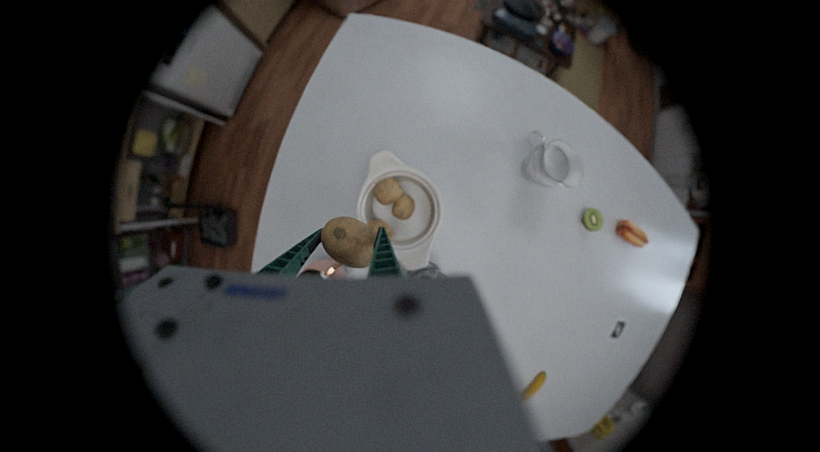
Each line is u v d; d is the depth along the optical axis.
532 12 0.669
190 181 1.279
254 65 1.089
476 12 1.058
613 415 0.682
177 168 0.998
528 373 0.462
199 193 1.294
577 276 0.420
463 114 0.377
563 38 0.740
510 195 0.398
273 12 0.903
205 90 0.821
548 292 0.426
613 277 0.420
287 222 0.413
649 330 0.450
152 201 0.928
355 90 0.372
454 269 0.421
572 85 1.122
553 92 0.360
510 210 0.402
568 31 0.771
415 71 0.365
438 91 0.371
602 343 0.452
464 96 0.371
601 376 0.475
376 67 0.364
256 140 1.235
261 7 0.784
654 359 0.853
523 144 0.382
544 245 0.411
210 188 1.287
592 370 0.468
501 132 0.380
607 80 1.087
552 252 0.413
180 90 0.646
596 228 0.361
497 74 0.360
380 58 0.360
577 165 0.288
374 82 0.370
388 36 0.351
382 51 0.357
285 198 0.406
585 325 0.441
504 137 0.382
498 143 0.384
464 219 0.407
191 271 0.050
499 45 1.103
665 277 0.419
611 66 1.056
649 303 0.433
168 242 1.082
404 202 0.352
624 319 0.440
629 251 0.409
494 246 0.413
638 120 1.121
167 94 0.690
